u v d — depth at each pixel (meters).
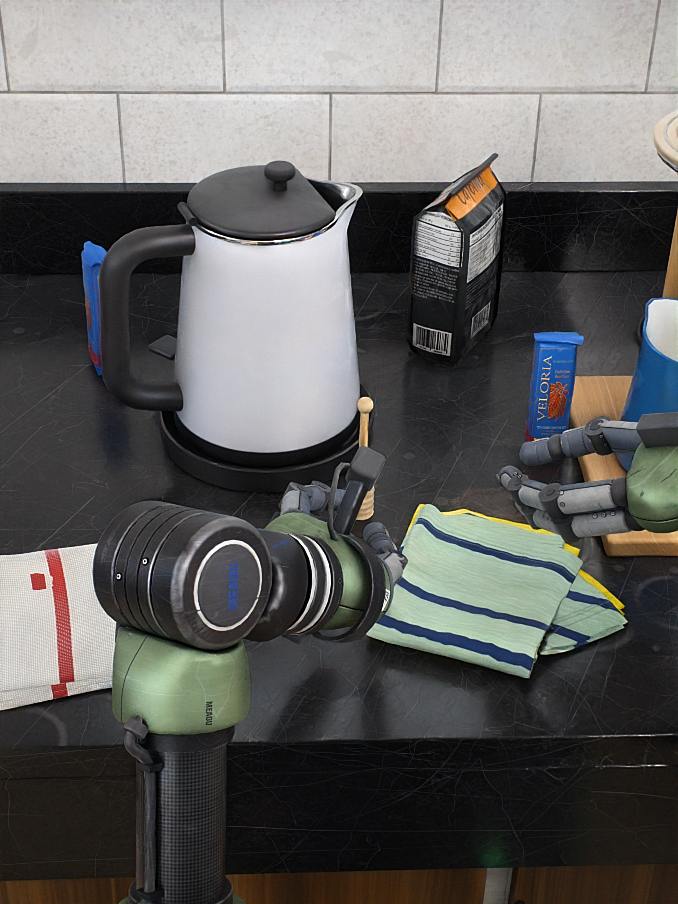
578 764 0.988
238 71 1.365
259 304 1.100
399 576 0.963
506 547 1.101
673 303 1.173
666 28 1.360
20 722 0.972
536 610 1.044
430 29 1.349
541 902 1.126
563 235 1.455
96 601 1.060
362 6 1.334
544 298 1.437
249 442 1.161
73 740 0.960
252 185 1.122
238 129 1.399
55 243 1.435
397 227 1.442
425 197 1.424
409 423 1.260
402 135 1.410
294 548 0.820
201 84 1.371
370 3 1.333
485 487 1.189
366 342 1.365
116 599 0.786
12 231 1.425
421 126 1.406
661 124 1.057
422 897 1.115
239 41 1.348
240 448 1.167
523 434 1.250
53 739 0.961
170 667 0.769
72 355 1.336
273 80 1.371
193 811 0.793
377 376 1.318
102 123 1.389
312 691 1.000
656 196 1.435
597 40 1.363
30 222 1.420
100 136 1.397
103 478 1.188
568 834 1.031
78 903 1.100
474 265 1.287
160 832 0.795
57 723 0.972
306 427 1.162
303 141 1.409
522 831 1.027
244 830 1.013
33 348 1.344
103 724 0.972
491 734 0.972
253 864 1.035
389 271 1.471
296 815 1.006
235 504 1.164
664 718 0.987
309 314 1.116
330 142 1.411
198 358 1.146
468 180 1.254
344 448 1.195
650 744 0.980
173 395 1.179
